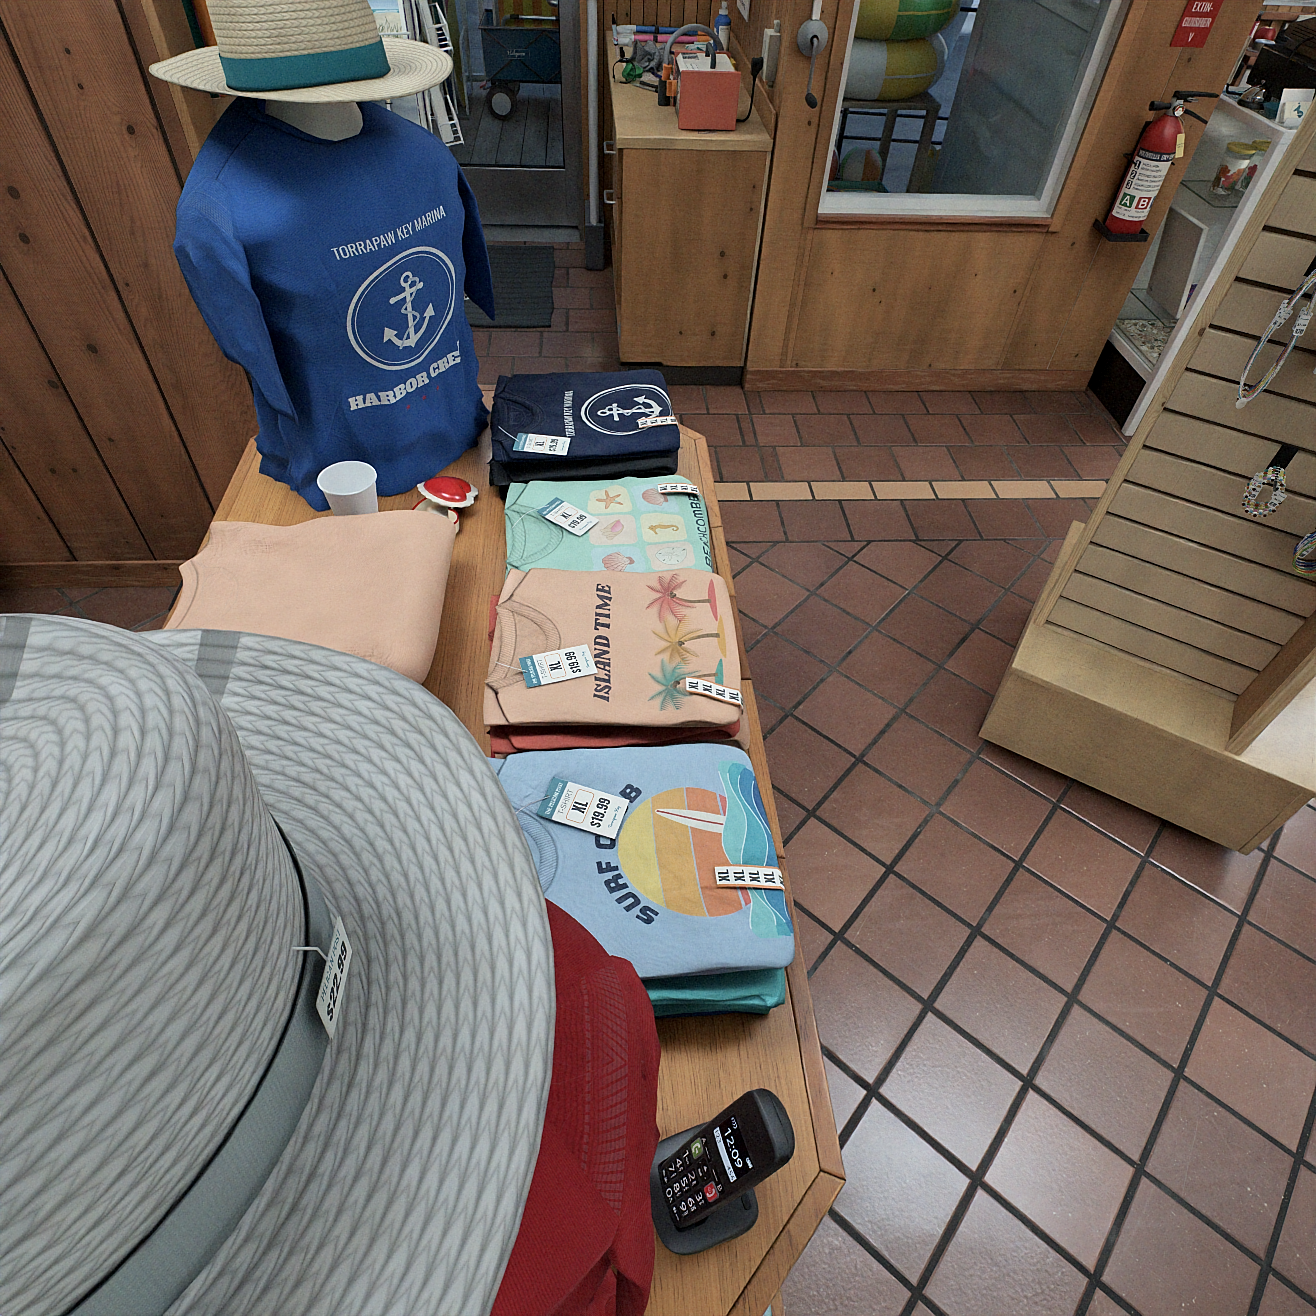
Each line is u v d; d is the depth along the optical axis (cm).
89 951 17.9
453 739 34.2
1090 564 172.3
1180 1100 149.6
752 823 80.6
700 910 74.3
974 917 171.9
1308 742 168.1
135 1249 19.9
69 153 151.9
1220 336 135.9
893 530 257.2
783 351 300.0
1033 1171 141.2
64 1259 18.3
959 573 244.7
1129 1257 133.5
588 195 383.0
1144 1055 154.6
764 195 263.1
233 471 203.6
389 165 103.8
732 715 88.9
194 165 100.9
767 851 78.6
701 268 278.7
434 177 110.5
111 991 18.3
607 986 38.6
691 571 103.5
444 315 122.4
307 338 107.9
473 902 29.9
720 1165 60.3
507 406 134.4
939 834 184.8
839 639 224.5
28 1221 17.4
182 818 20.3
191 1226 21.2
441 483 124.2
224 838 21.5
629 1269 34.9
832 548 250.5
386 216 105.2
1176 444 149.5
